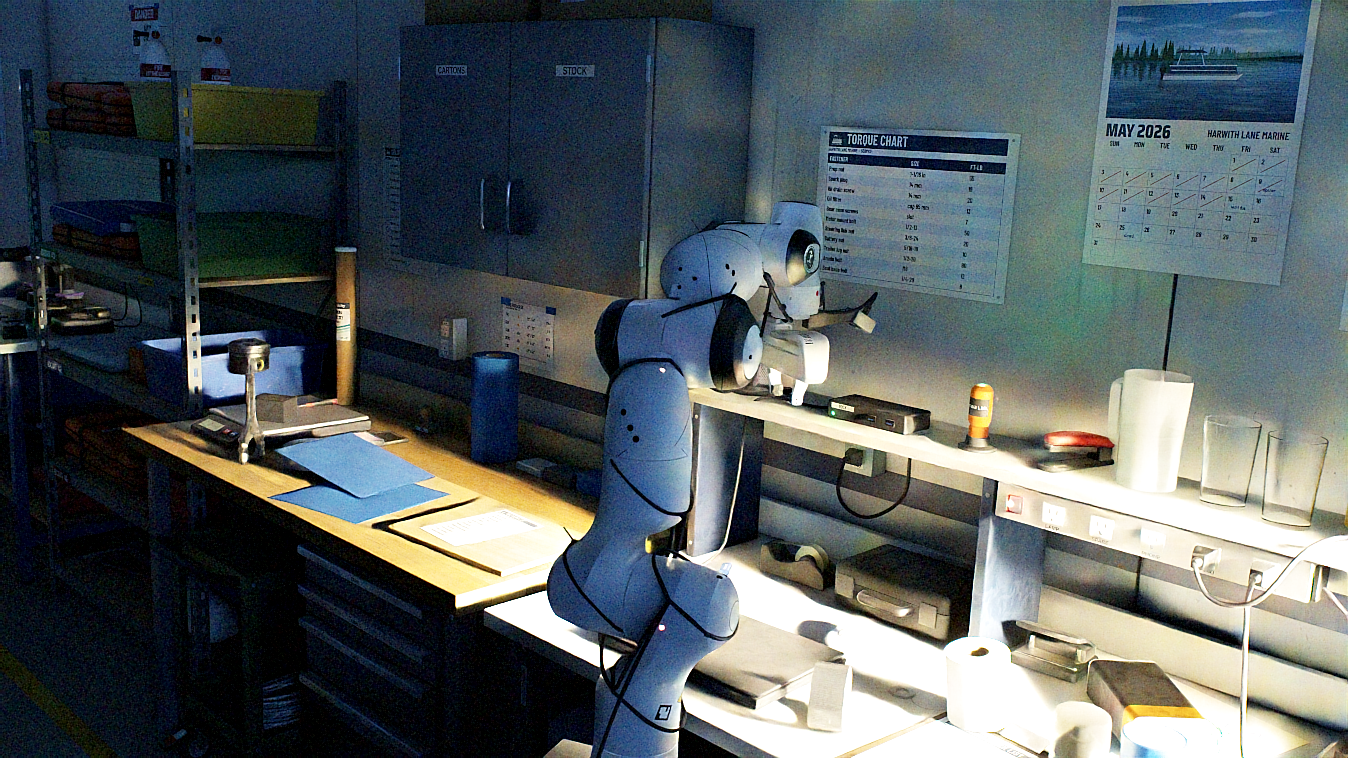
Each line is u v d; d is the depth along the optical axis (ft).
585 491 9.410
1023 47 7.006
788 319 6.079
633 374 4.888
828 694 5.744
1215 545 5.671
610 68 7.981
